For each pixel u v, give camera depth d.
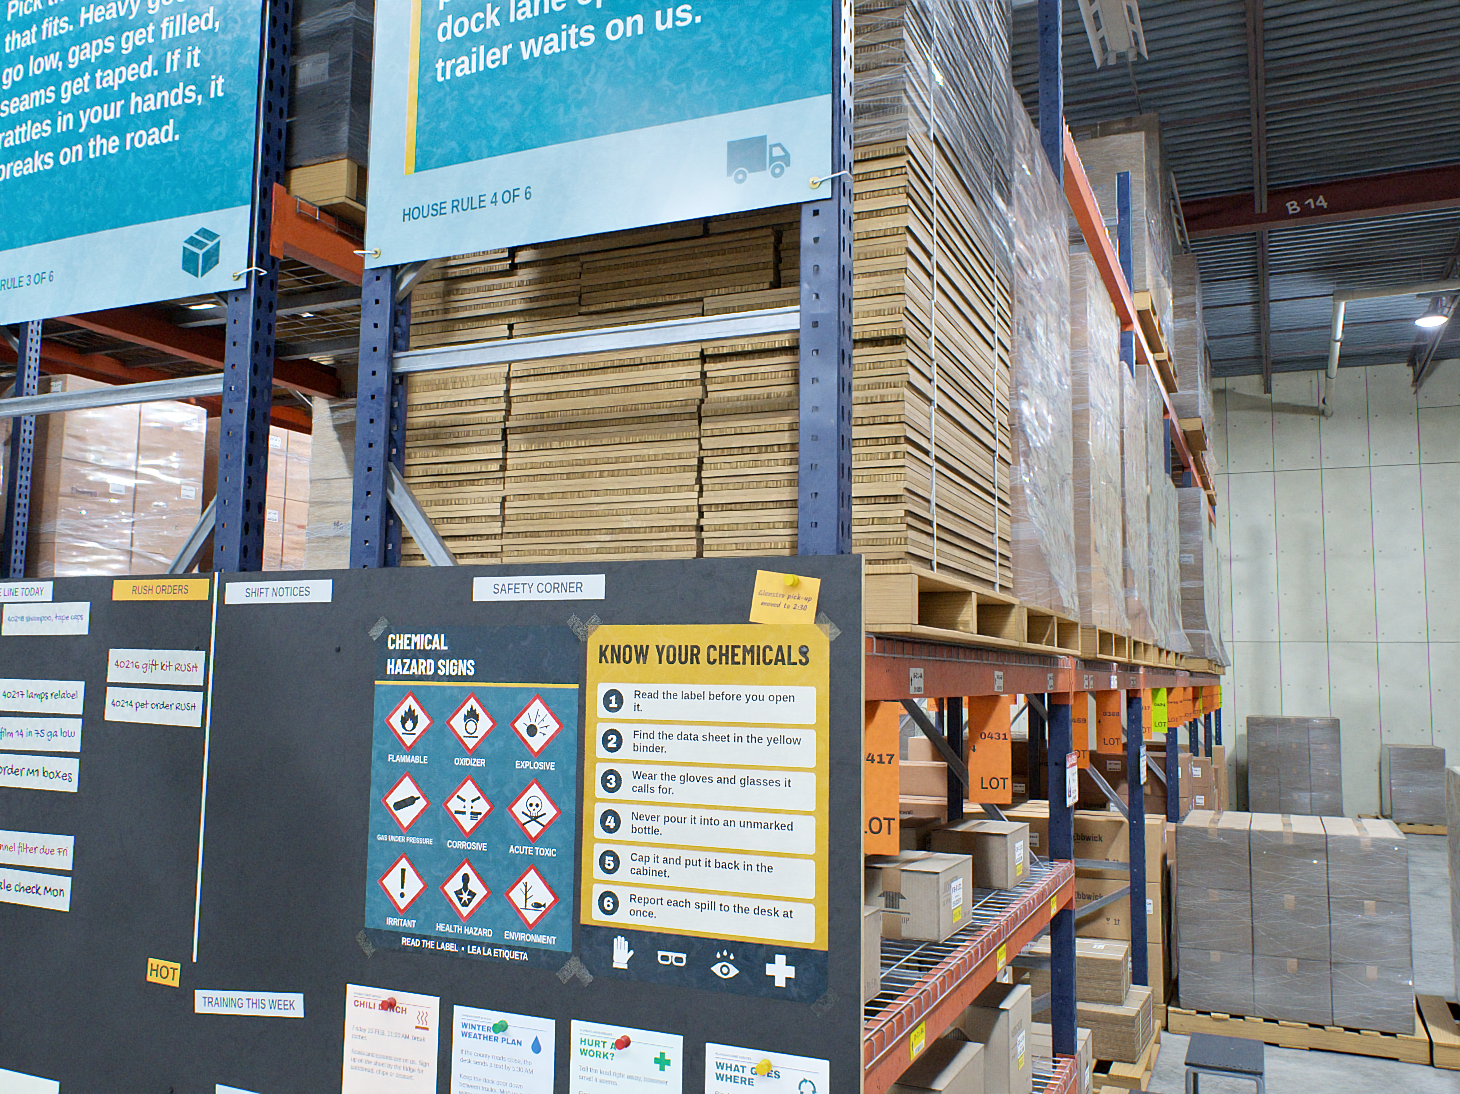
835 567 2.028
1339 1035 6.206
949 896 3.005
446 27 2.550
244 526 2.758
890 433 2.282
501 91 2.470
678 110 2.300
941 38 2.620
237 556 2.657
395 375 2.587
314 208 2.896
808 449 2.136
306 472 8.535
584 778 2.181
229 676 2.548
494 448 2.656
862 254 2.360
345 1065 2.330
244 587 2.554
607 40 2.374
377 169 2.594
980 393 2.901
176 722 2.594
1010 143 3.377
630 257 2.560
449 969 2.257
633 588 2.179
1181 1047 6.279
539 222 2.407
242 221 2.741
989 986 3.876
